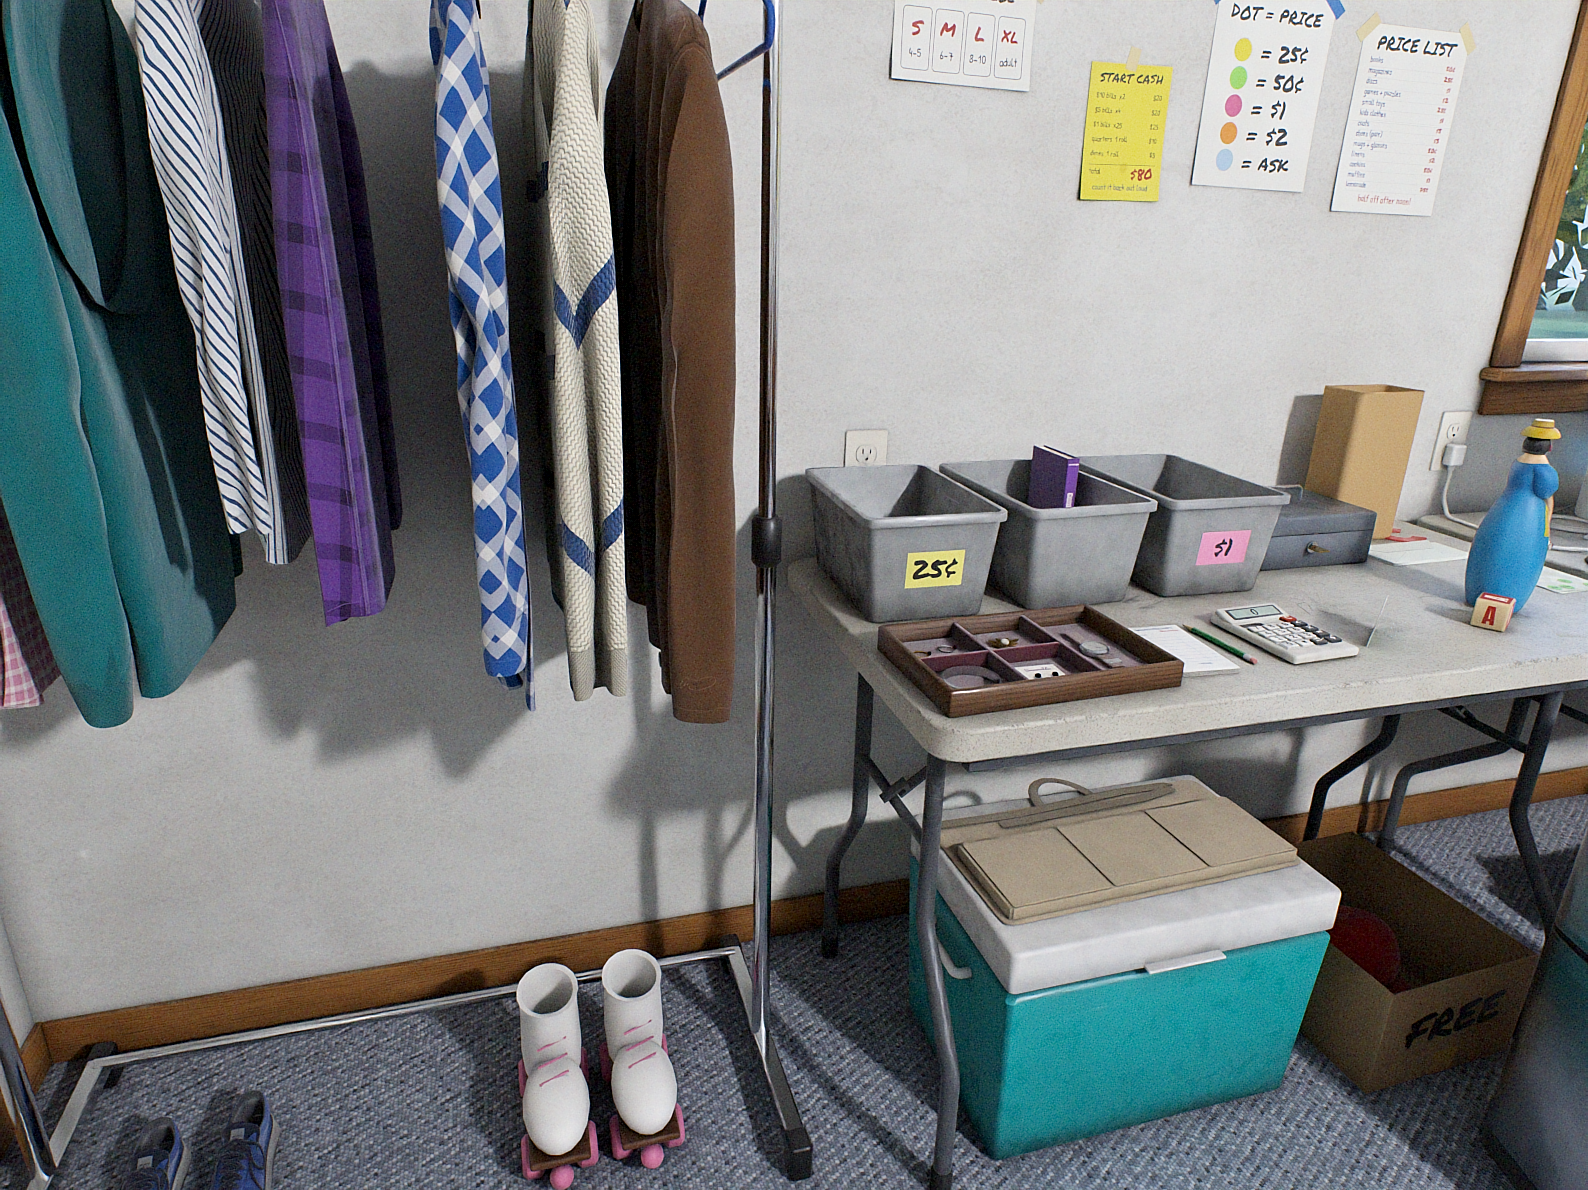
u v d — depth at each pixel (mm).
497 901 1655
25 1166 1353
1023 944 1272
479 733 1547
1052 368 1616
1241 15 1505
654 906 1748
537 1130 1294
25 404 796
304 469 903
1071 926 1308
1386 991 1469
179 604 1026
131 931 1495
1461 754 1926
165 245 1091
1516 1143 1369
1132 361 1653
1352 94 1603
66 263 839
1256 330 1701
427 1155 1384
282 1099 1467
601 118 876
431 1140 1407
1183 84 1517
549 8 825
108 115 973
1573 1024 1275
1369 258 1717
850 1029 1622
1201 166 1566
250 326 888
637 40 1063
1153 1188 1361
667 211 863
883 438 1567
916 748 1794
